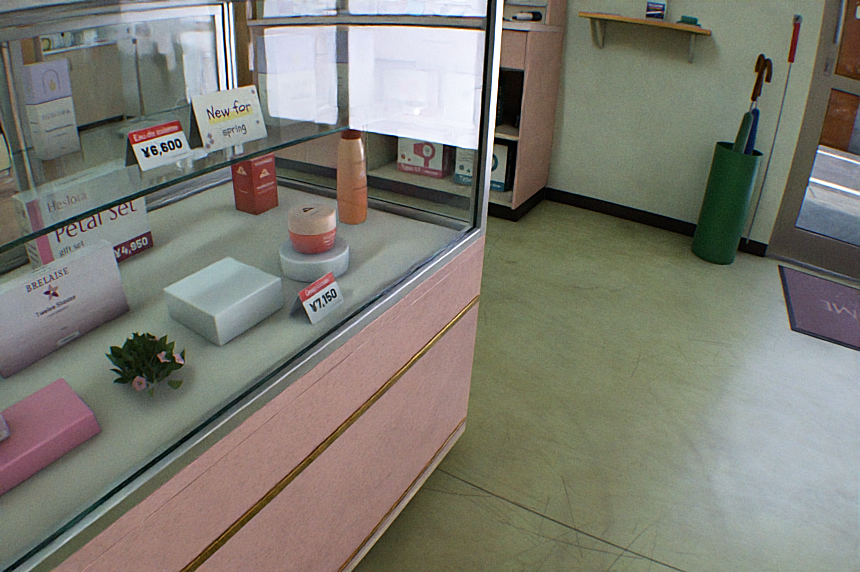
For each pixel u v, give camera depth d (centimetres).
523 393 125.5
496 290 170.5
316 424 54.4
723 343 144.8
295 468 52.6
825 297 171.2
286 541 55.2
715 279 182.5
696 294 171.7
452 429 96.0
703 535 86.5
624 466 103.8
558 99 227.6
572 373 132.6
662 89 200.1
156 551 37.4
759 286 178.6
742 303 166.7
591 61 211.7
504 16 221.7
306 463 53.9
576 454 107.4
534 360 137.5
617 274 183.3
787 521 86.6
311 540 60.4
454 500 96.7
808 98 169.2
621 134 218.5
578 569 82.3
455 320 79.9
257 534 49.8
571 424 115.8
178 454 37.8
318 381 52.5
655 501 94.9
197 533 41.5
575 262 190.8
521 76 231.5
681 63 190.9
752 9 165.3
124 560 34.3
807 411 116.0
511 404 122.0
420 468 87.1
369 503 72.6
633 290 173.0
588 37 207.6
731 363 135.8
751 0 164.0
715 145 197.2
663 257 198.0
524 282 175.9
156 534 37.0
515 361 137.0
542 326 152.2
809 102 169.6
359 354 58.3
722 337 147.7
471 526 91.3
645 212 226.4
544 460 106.1
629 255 198.2
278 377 47.1
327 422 56.2
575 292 170.7
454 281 76.2
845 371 130.4
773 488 94.9
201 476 40.5
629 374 132.1
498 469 103.9
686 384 128.0
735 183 177.2
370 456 68.3
